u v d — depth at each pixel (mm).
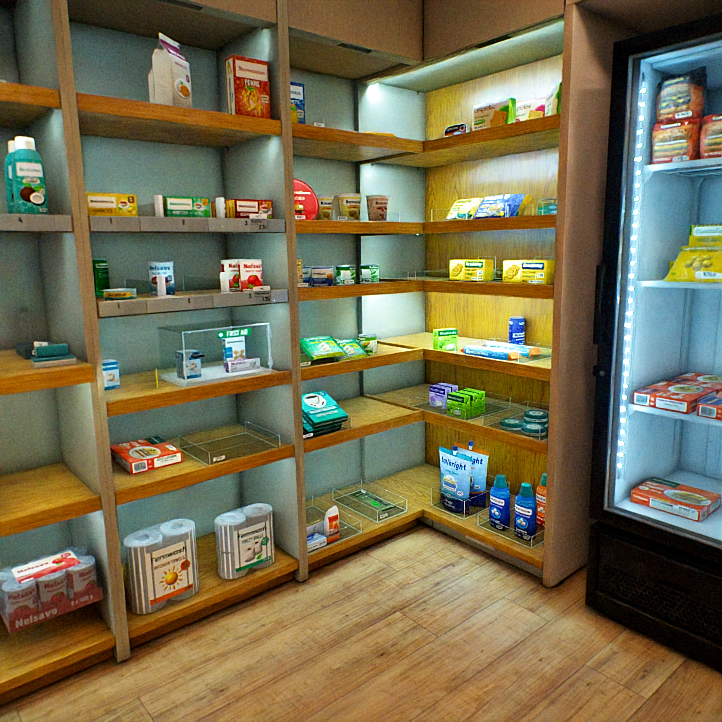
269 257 2020
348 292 2121
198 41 2012
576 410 2043
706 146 1610
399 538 2474
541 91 2299
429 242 2845
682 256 1768
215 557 2157
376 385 2777
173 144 2062
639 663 1714
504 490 2290
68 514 1601
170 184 2073
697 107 1626
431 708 1560
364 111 2535
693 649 1704
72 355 1557
